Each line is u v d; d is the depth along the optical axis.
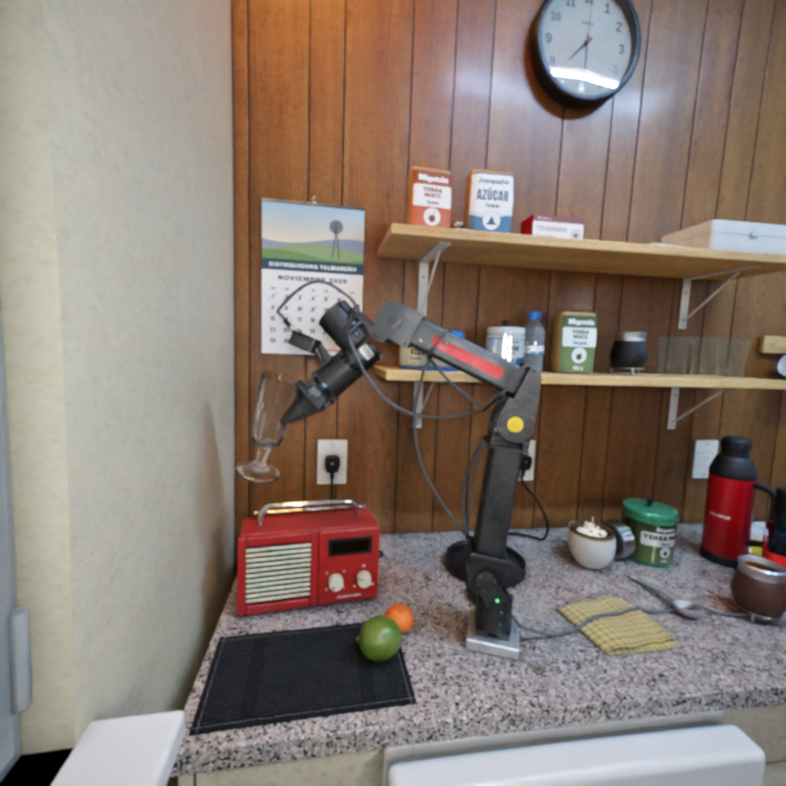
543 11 0.979
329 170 0.977
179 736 0.405
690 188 1.131
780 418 1.256
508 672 0.637
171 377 0.587
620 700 0.596
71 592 0.366
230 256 0.930
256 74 0.932
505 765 0.551
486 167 1.037
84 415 0.378
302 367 1.014
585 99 1.017
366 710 0.561
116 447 0.437
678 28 1.079
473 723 0.559
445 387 1.078
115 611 0.445
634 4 1.054
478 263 1.041
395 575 0.893
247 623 0.726
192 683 0.723
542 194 1.066
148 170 0.504
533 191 1.062
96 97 0.392
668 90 1.092
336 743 0.529
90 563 0.394
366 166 0.990
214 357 0.810
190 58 0.651
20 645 0.324
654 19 1.066
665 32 1.074
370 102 0.976
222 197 0.853
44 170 0.331
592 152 1.076
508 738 0.593
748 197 1.164
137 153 0.475
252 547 0.741
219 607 0.898
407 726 0.543
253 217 0.961
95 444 0.397
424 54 0.985
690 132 1.114
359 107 0.974
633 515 0.995
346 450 1.044
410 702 0.574
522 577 0.884
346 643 0.681
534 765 0.552
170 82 0.571
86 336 0.379
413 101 0.992
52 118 0.331
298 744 0.521
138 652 0.504
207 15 0.740
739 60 1.115
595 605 0.794
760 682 0.643
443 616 0.763
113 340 0.426
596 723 0.616
